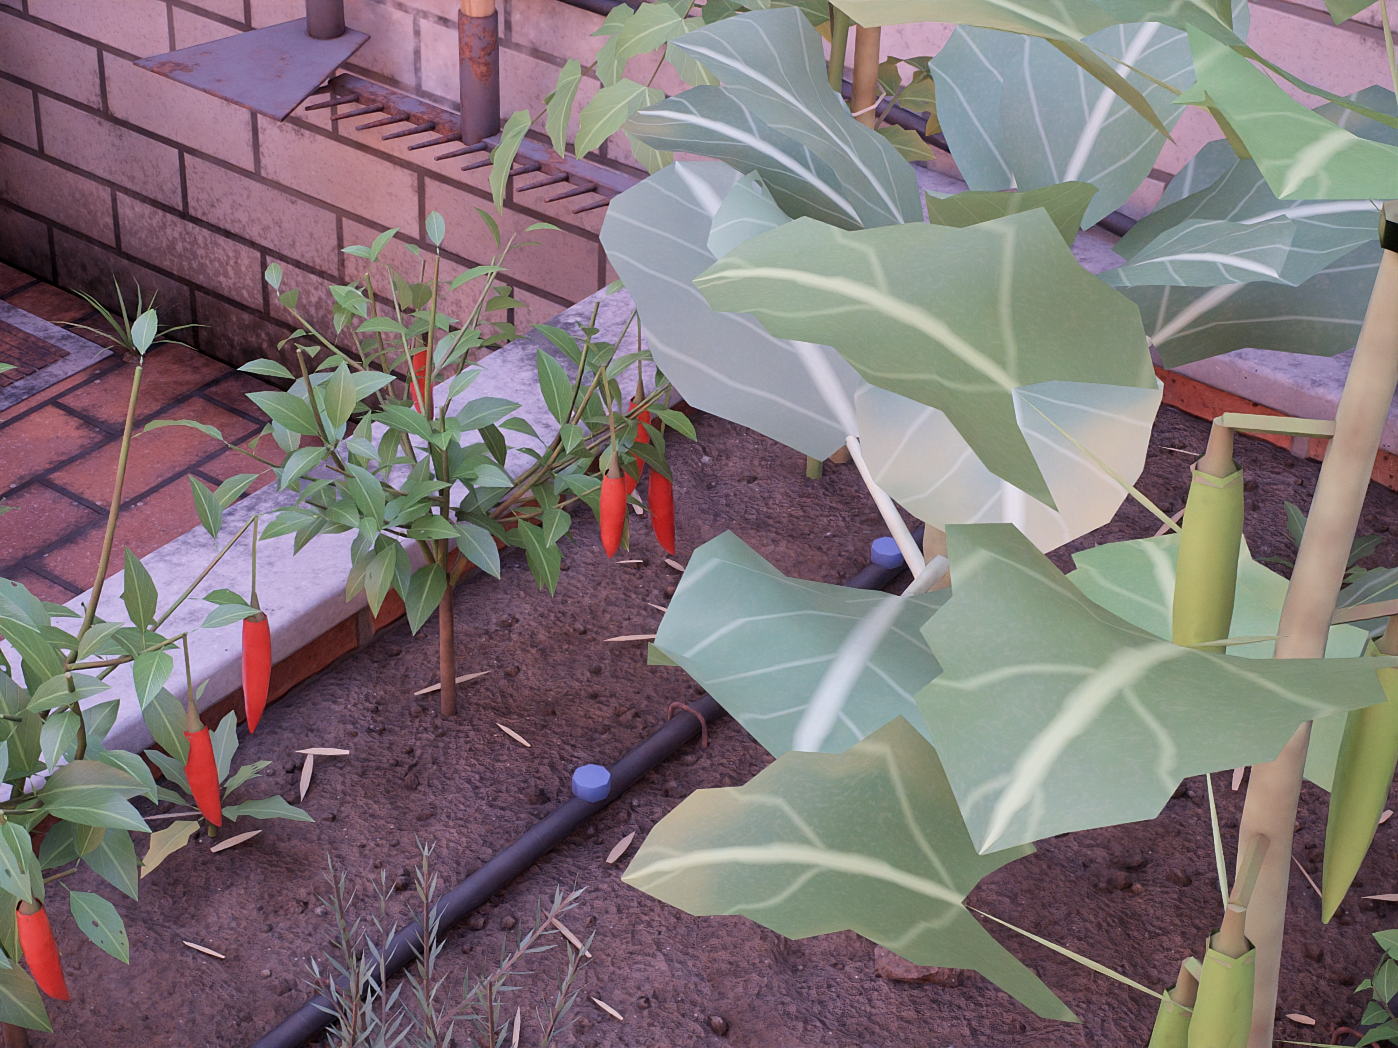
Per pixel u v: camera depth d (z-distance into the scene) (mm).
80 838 1203
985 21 674
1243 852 811
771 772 853
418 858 1523
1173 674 646
